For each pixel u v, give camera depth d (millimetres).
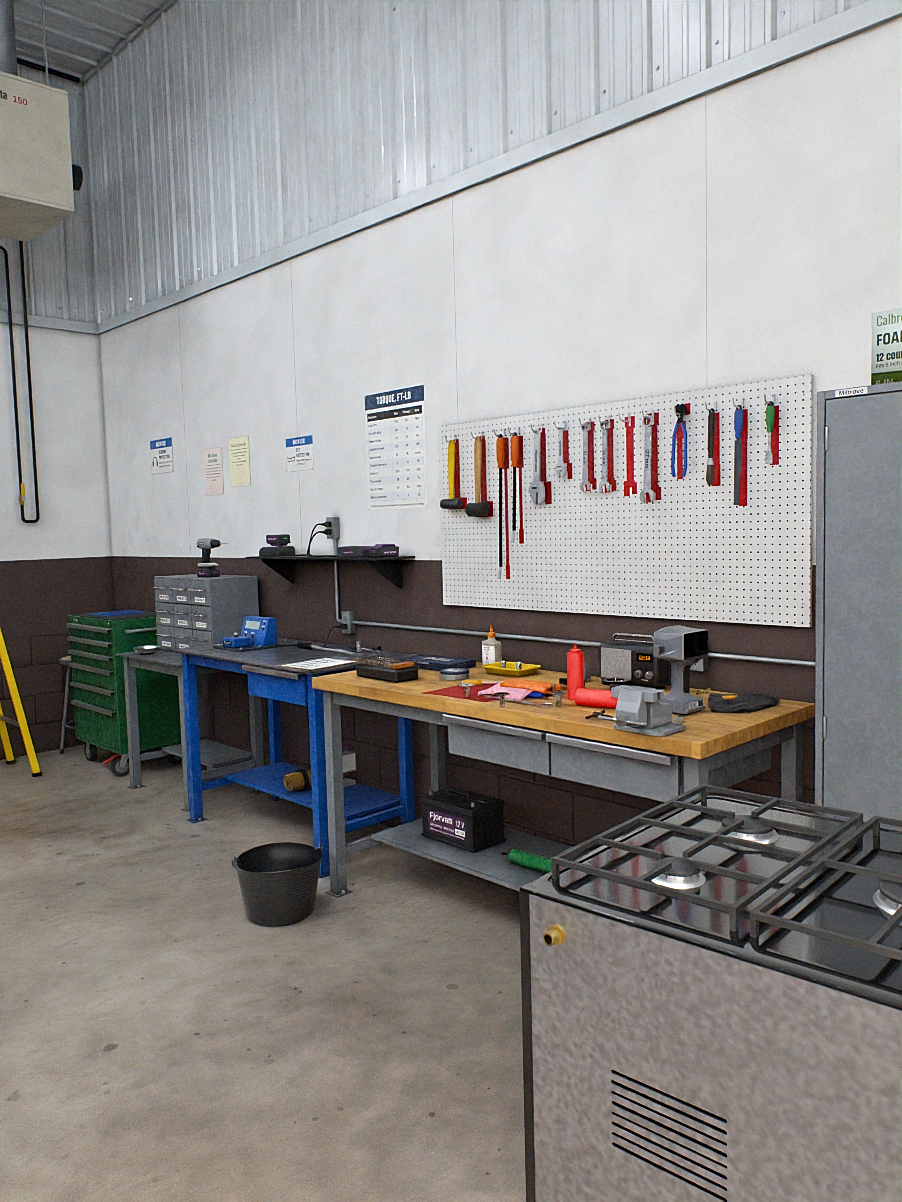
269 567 4917
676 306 3217
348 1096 2421
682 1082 1262
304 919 3526
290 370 4902
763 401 2996
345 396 4582
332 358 4634
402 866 4049
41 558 6319
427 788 4354
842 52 2753
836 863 1410
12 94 4813
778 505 2986
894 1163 1078
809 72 2827
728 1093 1216
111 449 6533
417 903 3647
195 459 5693
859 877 1438
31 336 6216
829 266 2828
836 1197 1128
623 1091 1329
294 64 4678
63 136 5003
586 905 1355
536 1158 1452
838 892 1383
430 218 4058
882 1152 1086
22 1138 2288
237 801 5088
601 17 3348
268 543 4863
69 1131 2310
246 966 3159
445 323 4040
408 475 4288
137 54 5835
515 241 3719
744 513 3073
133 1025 2799
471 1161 2161
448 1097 2406
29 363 6169
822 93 2804
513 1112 2337
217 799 5136
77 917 3601
